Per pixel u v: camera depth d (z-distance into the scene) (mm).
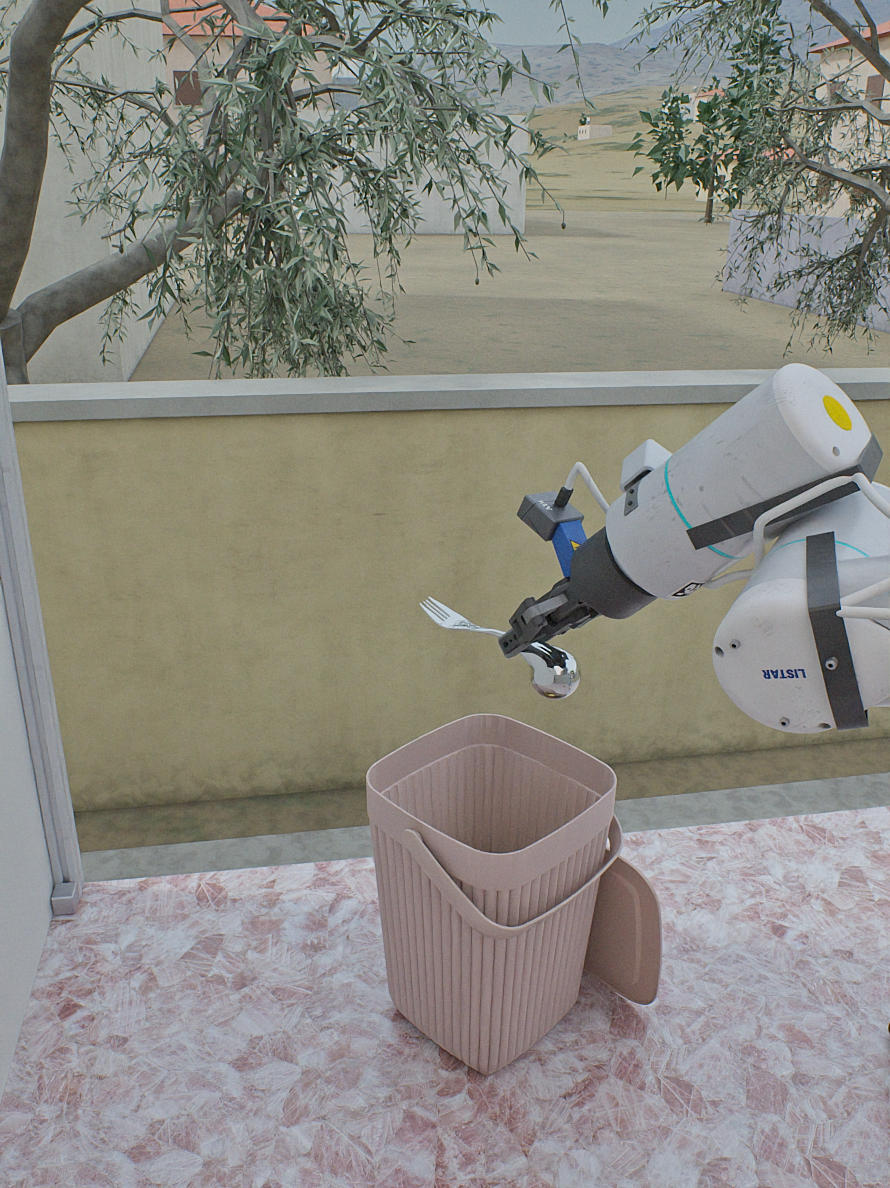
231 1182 899
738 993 1123
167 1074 1009
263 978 1135
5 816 1051
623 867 1026
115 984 1121
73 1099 978
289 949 1178
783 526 720
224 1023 1072
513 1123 963
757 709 637
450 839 888
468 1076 1014
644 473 844
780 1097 993
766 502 696
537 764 1076
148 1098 981
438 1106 980
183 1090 991
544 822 1087
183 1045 1043
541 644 929
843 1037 1064
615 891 1043
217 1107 974
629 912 1038
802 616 593
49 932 1196
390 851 966
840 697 596
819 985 1135
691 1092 998
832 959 1173
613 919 1065
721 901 1268
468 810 1128
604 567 812
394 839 949
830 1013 1096
